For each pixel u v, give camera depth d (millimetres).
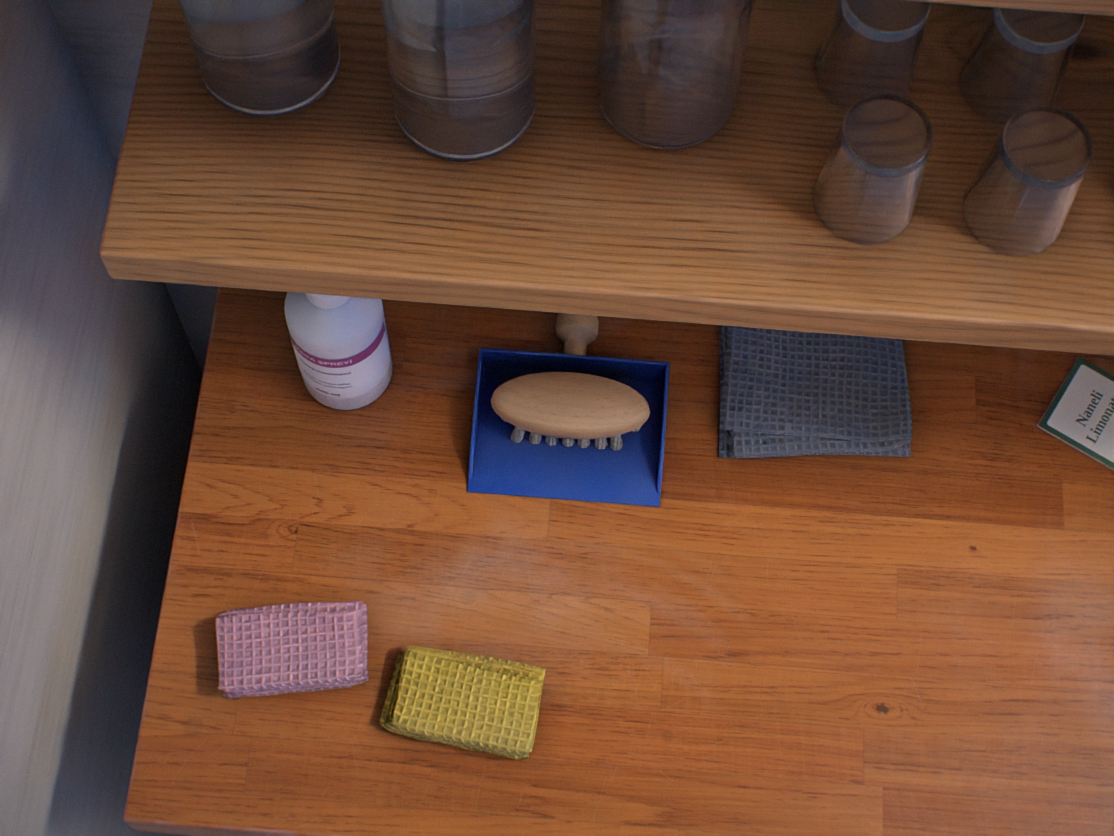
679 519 1304
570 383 1295
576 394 1291
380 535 1293
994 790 1225
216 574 1278
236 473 1311
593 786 1220
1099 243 985
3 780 1182
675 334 1369
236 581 1276
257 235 975
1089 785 1228
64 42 1190
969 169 1004
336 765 1222
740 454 1317
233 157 996
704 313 979
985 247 983
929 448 1333
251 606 1268
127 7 1150
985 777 1229
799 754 1232
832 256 978
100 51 1200
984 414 1346
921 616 1277
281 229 977
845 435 1319
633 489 1310
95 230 1298
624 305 978
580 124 1011
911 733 1241
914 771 1229
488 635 1263
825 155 1006
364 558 1286
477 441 1324
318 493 1306
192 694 1240
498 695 1219
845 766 1230
